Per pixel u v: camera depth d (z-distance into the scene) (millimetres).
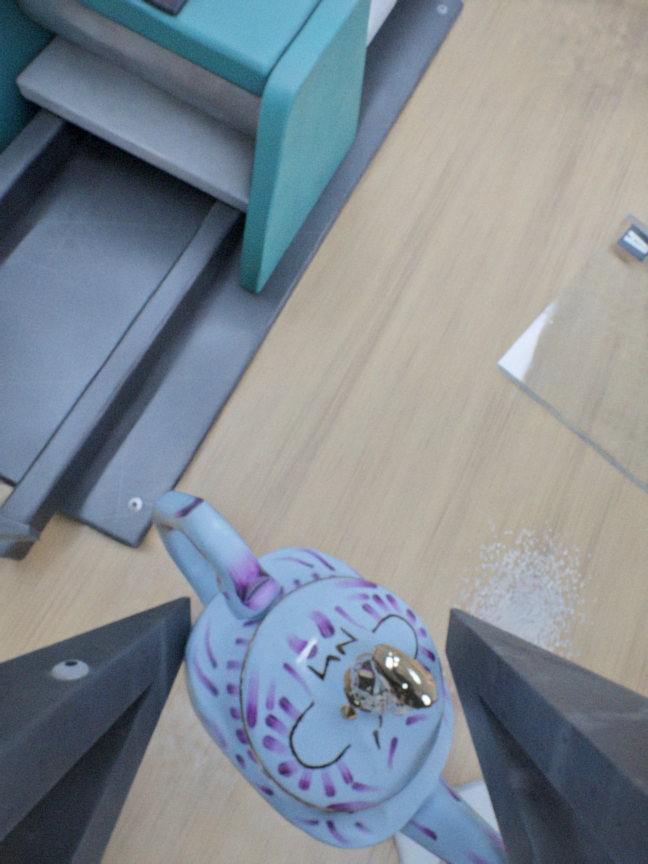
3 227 336
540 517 347
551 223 411
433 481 345
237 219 341
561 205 417
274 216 305
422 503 340
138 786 282
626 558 347
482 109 433
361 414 351
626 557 347
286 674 89
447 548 335
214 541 94
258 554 320
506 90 441
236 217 339
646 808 55
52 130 338
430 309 379
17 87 338
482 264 394
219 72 260
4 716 63
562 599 334
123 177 365
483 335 378
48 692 70
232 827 282
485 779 94
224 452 334
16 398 317
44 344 328
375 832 98
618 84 458
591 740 64
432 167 412
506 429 361
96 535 312
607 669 327
